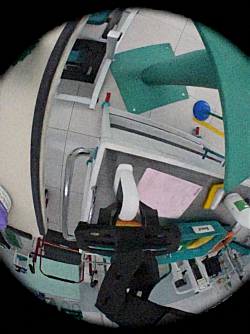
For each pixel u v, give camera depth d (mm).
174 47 853
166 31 758
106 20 414
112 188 379
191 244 551
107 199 395
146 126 663
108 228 178
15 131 136
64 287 1603
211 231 487
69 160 330
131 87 999
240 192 517
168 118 1186
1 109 114
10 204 174
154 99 1074
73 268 2042
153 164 363
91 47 706
